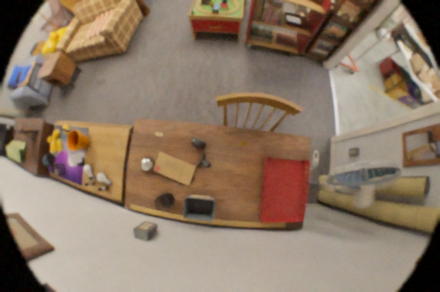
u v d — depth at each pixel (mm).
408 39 1681
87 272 232
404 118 626
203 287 321
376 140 933
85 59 1689
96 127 871
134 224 648
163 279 324
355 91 1745
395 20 1365
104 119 1644
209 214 782
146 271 339
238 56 1765
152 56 1763
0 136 612
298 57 1786
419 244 251
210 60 1752
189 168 827
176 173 823
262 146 861
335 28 1137
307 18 1298
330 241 596
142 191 818
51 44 1247
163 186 825
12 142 702
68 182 836
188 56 1760
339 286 265
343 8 852
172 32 1823
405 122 618
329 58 1592
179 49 1776
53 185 735
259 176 839
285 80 1729
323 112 1683
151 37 1814
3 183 307
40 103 1558
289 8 1950
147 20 1874
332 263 402
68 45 1393
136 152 848
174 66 1739
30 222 258
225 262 467
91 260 287
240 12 1397
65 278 166
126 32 1583
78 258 264
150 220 750
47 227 306
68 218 450
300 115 1671
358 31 975
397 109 1742
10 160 688
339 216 1010
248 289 322
